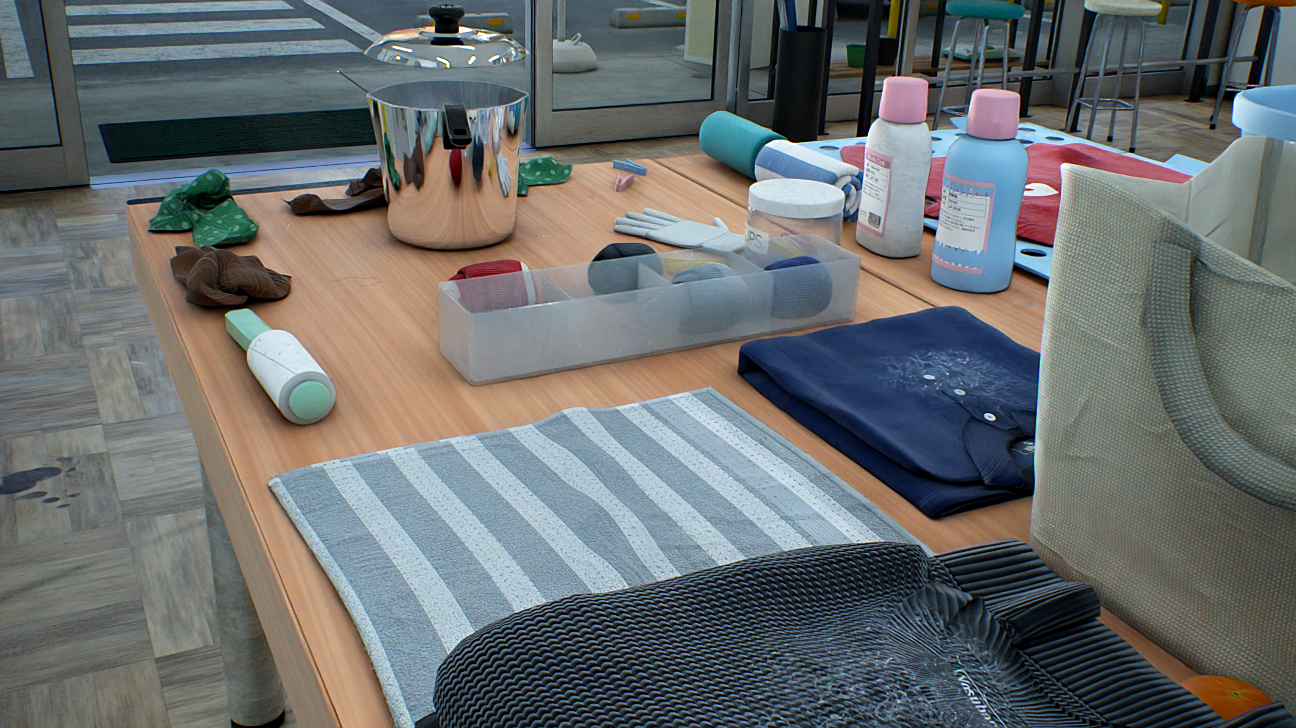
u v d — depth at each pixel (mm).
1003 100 1320
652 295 1348
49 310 3342
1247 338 700
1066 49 6252
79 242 3870
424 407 1074
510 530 876
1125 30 5411
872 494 958
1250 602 721
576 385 1126
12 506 2404
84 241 3880
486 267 1239
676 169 1847
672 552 855
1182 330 713
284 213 1580
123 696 1901
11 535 2309
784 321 1289
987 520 927
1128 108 5378
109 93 5895
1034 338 1268
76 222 4054
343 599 796
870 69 5170
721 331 1258
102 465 2565
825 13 5379
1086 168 808
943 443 1007
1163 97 6664
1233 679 680
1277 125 965
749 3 5282
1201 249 710
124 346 3135
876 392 1085
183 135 5149
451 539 863
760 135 1756
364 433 1025
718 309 1222
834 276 1425
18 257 3724
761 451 1000
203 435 1121
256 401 1074
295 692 823
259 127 5337
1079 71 5698
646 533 868
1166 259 720
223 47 7146
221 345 1184
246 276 1258
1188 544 752
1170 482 754
